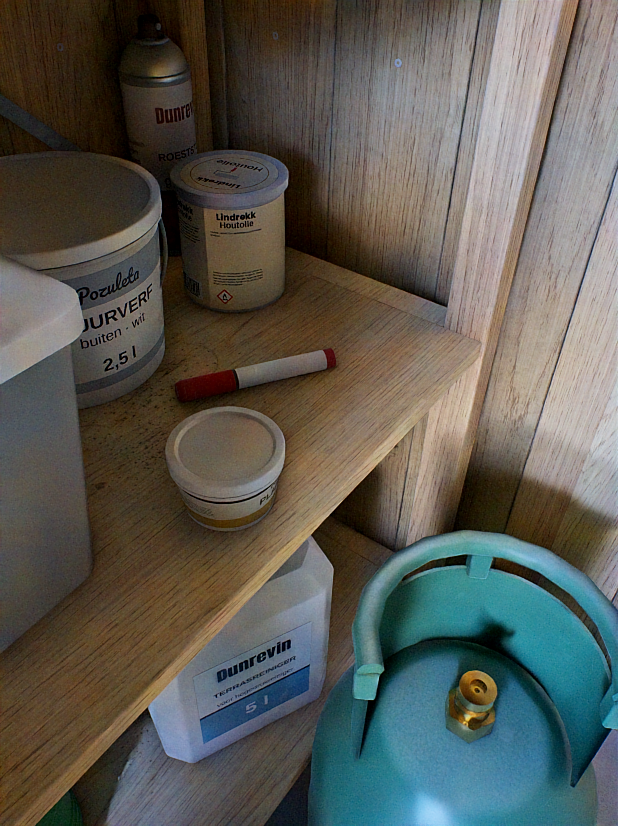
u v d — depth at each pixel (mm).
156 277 562
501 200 570
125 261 511
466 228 602
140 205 526
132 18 680
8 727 376
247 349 635
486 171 565
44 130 644
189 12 672
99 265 495
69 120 669
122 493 503
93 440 543
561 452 732
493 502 828
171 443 467
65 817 632
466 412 709
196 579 449
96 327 524
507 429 759
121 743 757
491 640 604
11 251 465
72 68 650
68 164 579
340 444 545
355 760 539
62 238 485
